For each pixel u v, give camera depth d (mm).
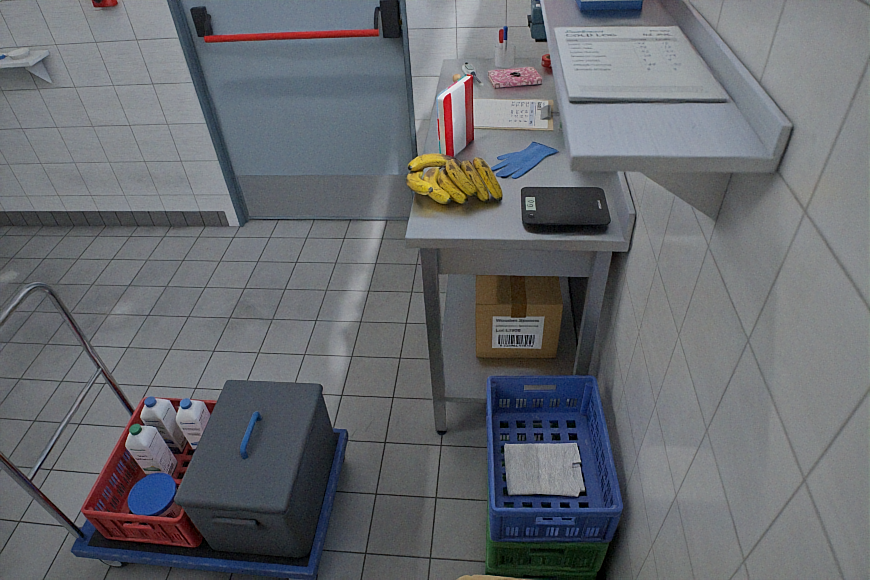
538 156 1701
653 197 1198
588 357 1716
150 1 2350
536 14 1906
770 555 652
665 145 679
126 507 1711
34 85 2652
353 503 1883
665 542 1051
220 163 2849
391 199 2975
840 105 537
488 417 1497
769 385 673
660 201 1147
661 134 700
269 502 1409
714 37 831
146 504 1604
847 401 519
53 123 2782
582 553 1447
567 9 1087
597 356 1802
